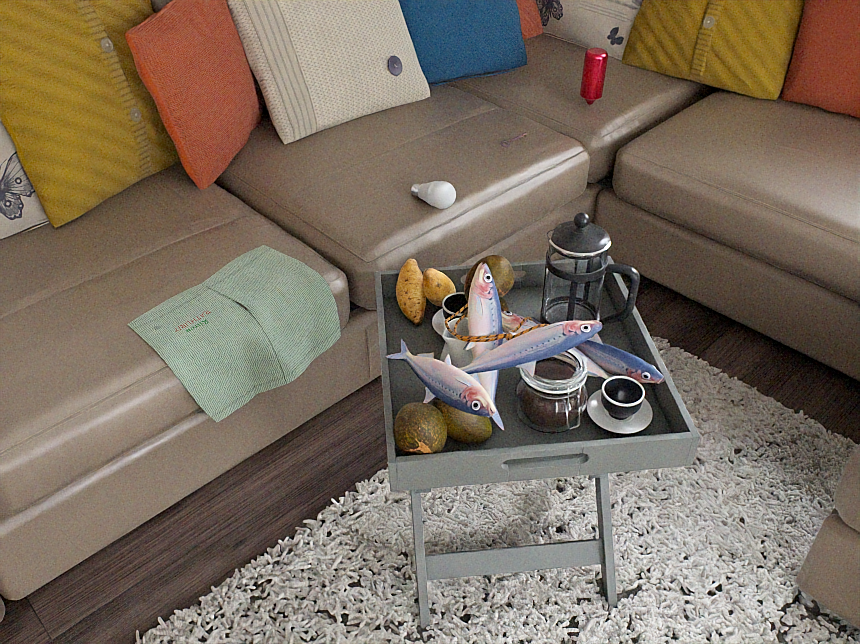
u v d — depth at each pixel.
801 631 1.363
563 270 1.228
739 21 2.057
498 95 2.233
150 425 1.360
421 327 1.351
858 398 1.833
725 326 2.050
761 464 1.654
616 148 2.076
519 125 2.034
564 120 2.101
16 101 1.502
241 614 1.403
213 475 1.583
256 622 1.380
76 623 1.411
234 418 1.552
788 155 1.869
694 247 1.963
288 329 1.487
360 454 1.721
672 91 2.210
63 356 1.336
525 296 1.416
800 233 1.701
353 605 1.413
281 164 1.863
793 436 1.708
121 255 1.562
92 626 1.406
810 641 1.346
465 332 1.228
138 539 1.552
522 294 1.421
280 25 1.860
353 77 1.949
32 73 1.509
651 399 1.205
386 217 1.694
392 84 2.018
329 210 1.712
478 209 1.774
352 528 1.533
